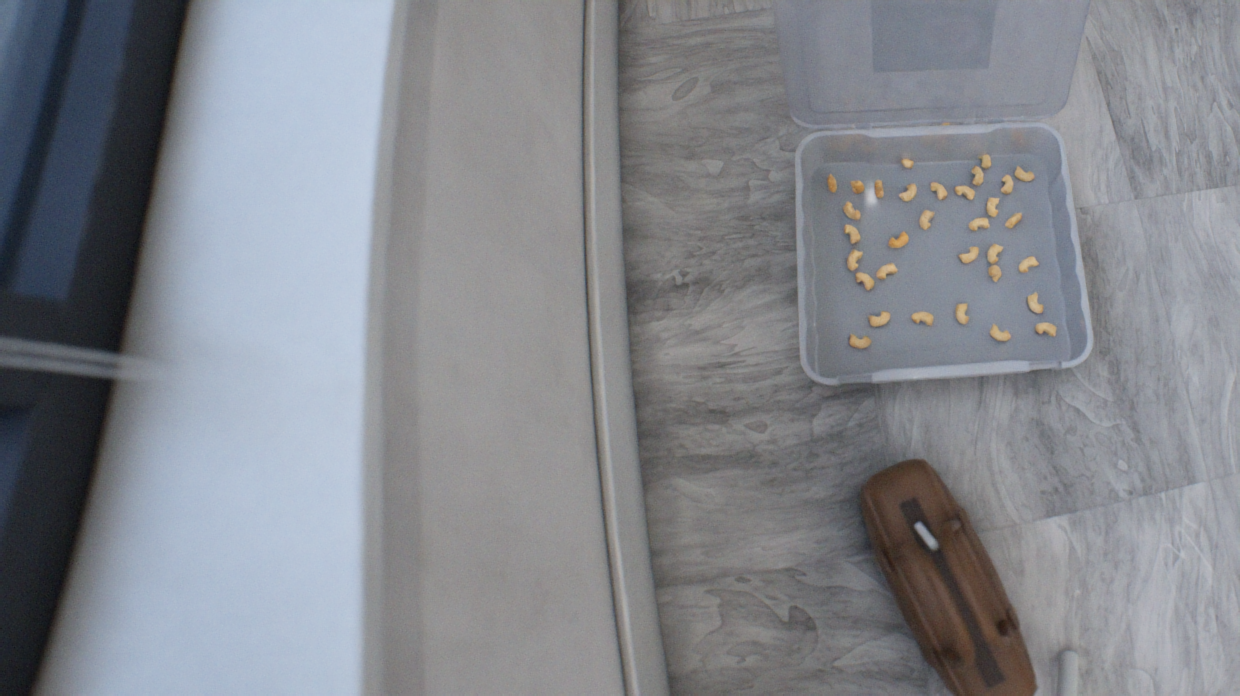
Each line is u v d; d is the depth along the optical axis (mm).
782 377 1002
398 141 514
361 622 368
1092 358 1048
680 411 974
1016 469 992
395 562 433
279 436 393
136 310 407
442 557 485
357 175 448
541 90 826
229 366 402
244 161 443
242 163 443
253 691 352
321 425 397
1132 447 1014
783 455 970
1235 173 1162
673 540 922
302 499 384
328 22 482
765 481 957
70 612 357
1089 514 981
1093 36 1218
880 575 933
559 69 894
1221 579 967
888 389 1010
